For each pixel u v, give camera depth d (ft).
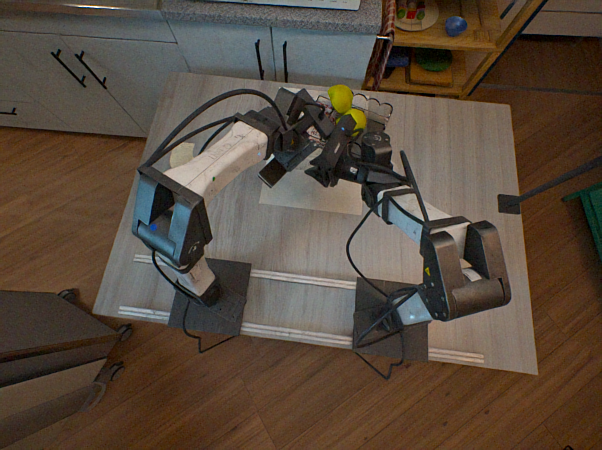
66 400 3.237
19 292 3.962
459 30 3.780
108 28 3.151
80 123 5.086
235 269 2.547
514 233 2.716
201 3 2.845
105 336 4.016
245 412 4.325
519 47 6.333
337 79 3.536
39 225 5.205
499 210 2.763
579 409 4.309
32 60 3.725
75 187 5.419
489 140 3.009
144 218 1.278
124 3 2.869
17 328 3.135
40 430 3.126
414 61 4.553
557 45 6.342
